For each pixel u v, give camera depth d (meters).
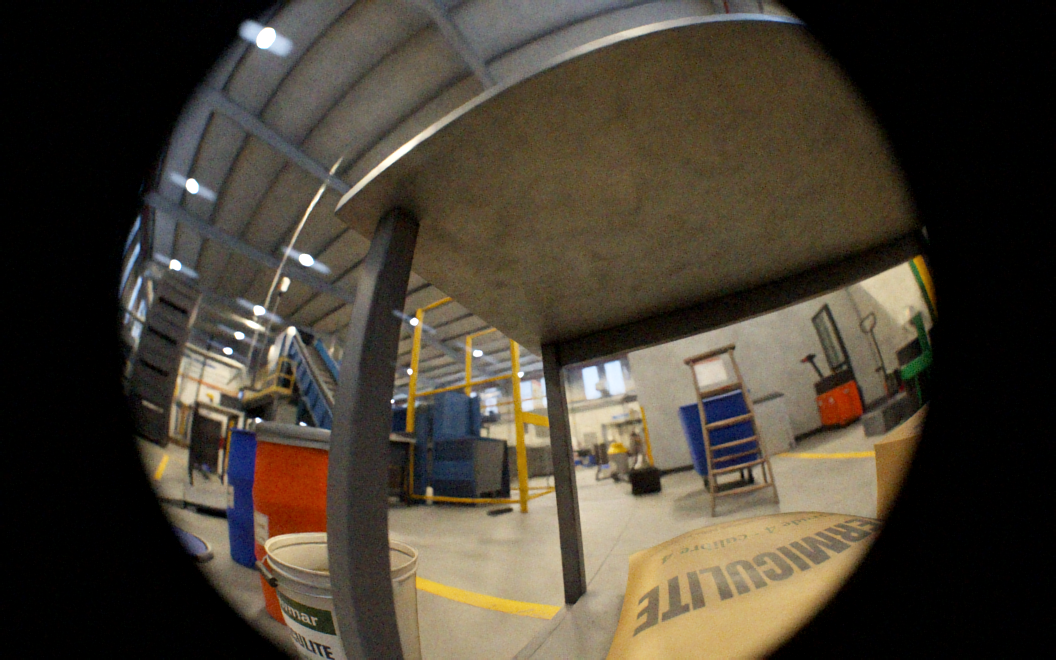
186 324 3.506
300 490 0.560
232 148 4.661
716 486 1.866
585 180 0.337
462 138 0.274
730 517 1.255
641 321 0.712
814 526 0.212
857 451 1.221
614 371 20.339
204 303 7.244
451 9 3.511
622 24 4.091
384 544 0.195
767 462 1.328
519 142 0.286
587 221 0.402
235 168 5.270
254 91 3.615
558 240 0.435
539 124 0.267
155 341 2.676
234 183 5.692
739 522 0.365
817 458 1.728
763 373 4.126
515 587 0.903
